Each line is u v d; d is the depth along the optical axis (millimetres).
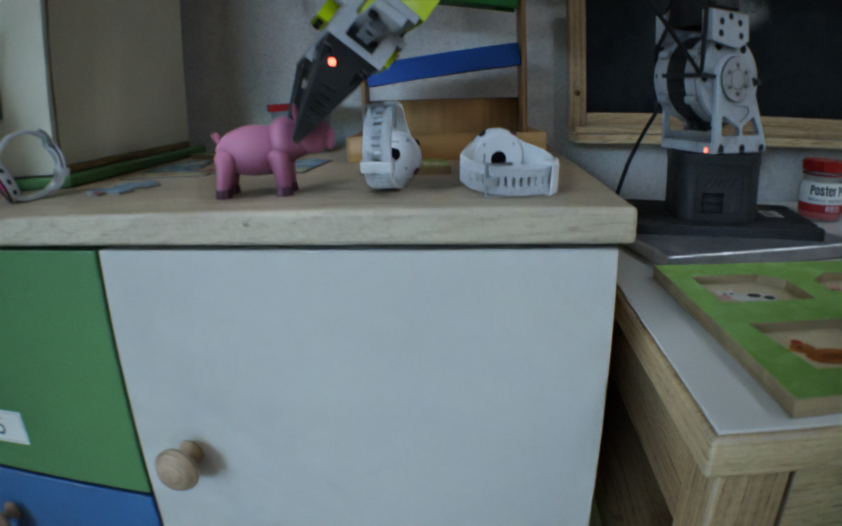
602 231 311
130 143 613
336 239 329
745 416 232
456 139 548
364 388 355
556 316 329
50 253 357
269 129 371
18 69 468
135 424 391
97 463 402
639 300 383
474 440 357
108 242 347
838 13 652
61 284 362
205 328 357
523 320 332
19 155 490
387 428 361
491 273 326
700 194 503
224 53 773
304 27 753
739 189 491
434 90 757
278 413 367
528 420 349
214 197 387
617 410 658
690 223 501
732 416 234
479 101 651
